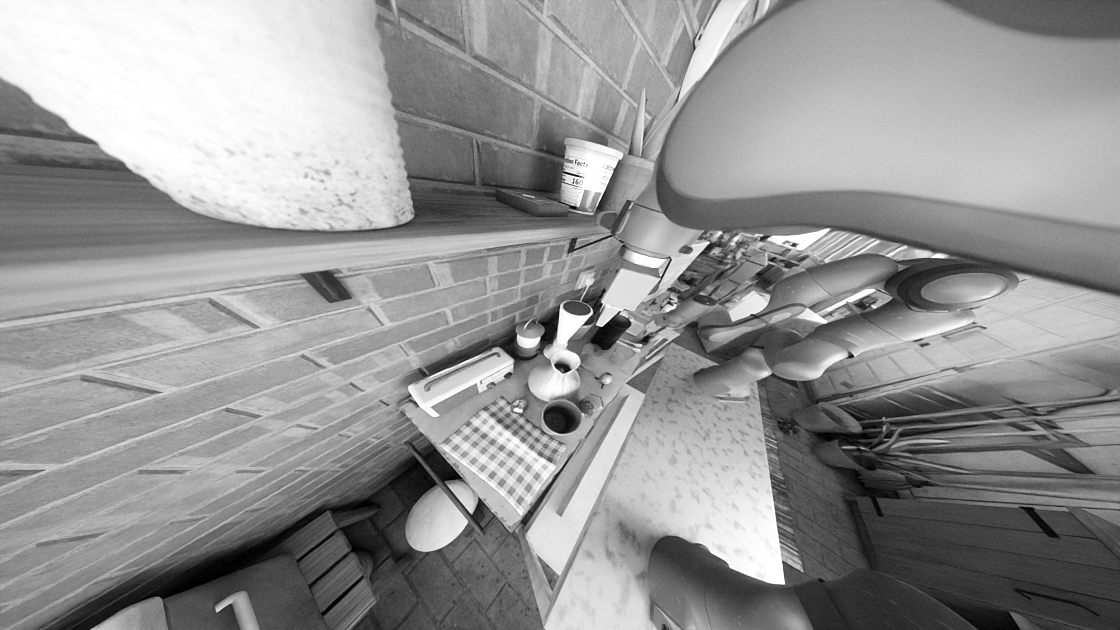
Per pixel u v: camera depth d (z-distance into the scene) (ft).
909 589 0.729
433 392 1.531
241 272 0.329
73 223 0.288
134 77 0.224
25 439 0.607
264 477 1.332
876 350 6.031
